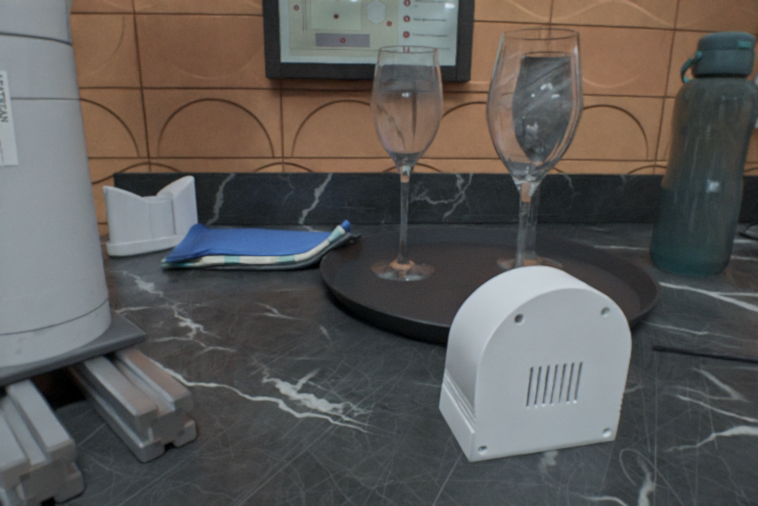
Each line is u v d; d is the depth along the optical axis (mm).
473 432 249
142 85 713
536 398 254
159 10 687
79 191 284
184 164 749
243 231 661
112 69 703
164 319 421
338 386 324
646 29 748
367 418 290
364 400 308
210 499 227
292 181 753
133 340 308
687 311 452
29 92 248
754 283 530
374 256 593
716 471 248
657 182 801
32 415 235
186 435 263
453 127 766
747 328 417
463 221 793
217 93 724
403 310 435
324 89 735
